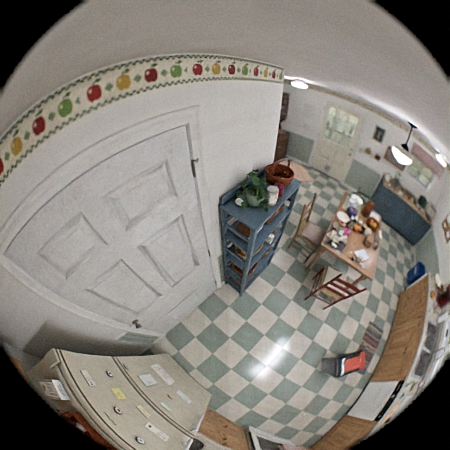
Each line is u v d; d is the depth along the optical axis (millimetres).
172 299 1296
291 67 682
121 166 484
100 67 212
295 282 2138
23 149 149
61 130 244
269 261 2224
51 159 258
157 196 686
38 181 243
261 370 1342
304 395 987
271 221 1365
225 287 2133
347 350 1310
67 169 314
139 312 1017
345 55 174
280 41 225
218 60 478
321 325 1659
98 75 233
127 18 54
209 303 1976
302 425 591
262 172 1240
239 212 1010
